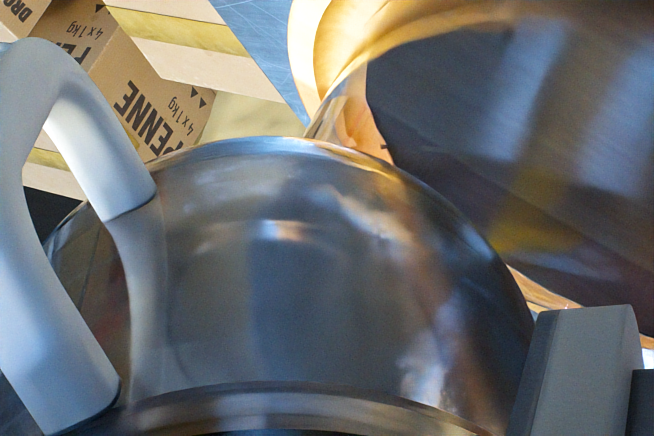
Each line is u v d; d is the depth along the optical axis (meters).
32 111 0.117
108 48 1.592
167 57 1.344
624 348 0.091
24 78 0.119
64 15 1.663
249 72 1.284
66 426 0.103
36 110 0.118
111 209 0.144
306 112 0.377
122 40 1.609
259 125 1.540
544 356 0.090
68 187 1.759
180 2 1.223
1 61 0.122
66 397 0.102
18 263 0.100
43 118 0.120
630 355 0.093
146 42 1.336
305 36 0.305
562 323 0.094
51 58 0.130
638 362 0.097
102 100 0.142
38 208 2.781
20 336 0.100
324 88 0.327
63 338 0.101
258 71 1.273
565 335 0.092
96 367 0.104
